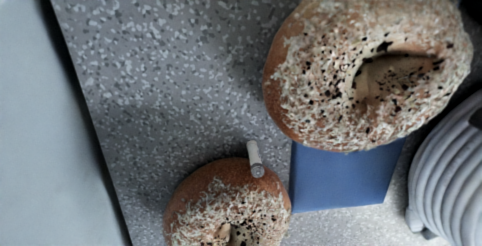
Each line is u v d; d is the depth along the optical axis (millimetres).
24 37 109
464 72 102
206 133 151
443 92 102
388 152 170
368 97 108
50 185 124
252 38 125
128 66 126
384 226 216
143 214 182
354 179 180
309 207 191
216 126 149
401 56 103
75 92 143
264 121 150
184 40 122
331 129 108
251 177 138
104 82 129
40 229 118
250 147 147
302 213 197
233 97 140
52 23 126
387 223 214
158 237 197
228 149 159
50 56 124
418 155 164
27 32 111
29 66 111
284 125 117
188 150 156
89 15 113
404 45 96
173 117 143
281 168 171
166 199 177
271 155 164
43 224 120
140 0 112
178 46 123
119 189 168
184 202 136
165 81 132
